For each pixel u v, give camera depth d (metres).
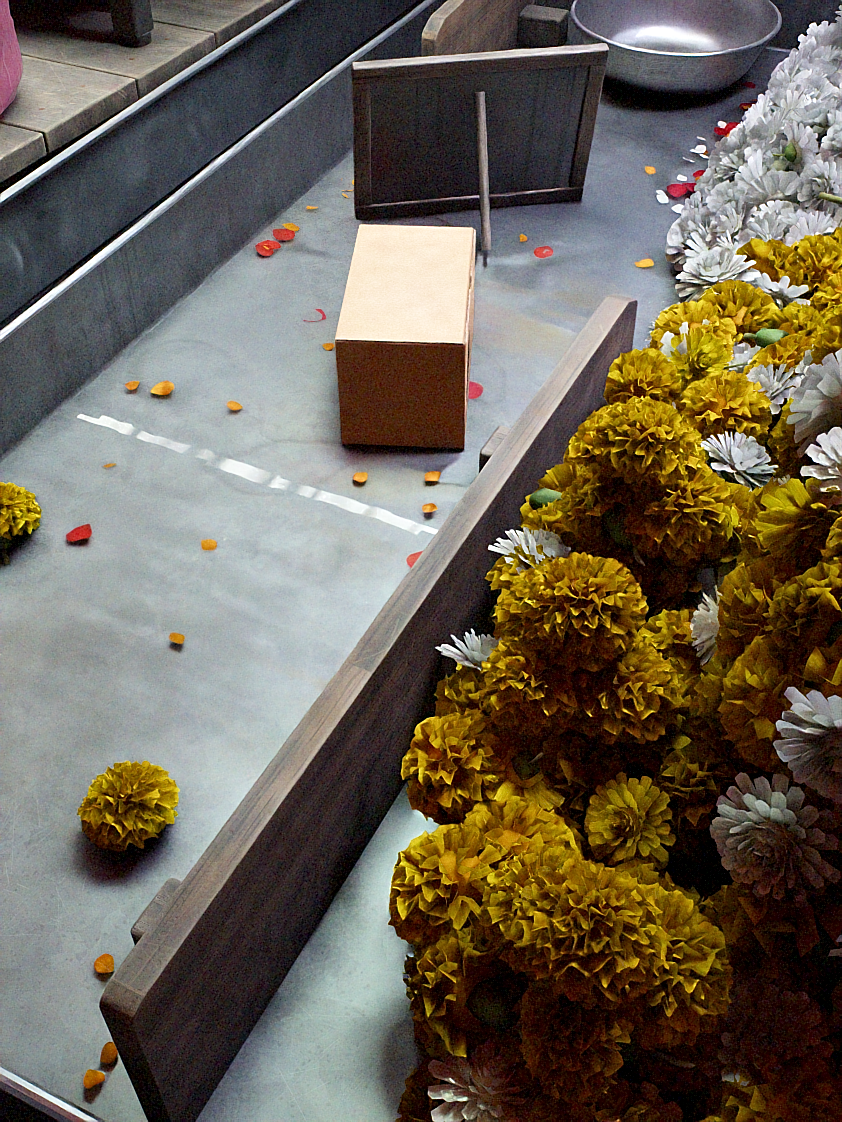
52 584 0.734
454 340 0.760
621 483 0.547
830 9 1.242
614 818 0.463
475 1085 0.413
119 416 0.851
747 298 0.710
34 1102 0.437
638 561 0.542
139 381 0.880
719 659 0.480
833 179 0.808
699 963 0.377
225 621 0.711
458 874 0.440
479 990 0.417
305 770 0.493
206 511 0.780
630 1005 0.371
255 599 0.723
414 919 0.436
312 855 0.533
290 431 0.837
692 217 0.953
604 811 0.465
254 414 0.852
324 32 1.186
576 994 0.360
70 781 0.632
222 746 0.647
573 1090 0.375
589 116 0.986
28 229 0.896
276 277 0.979
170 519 0.775
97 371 0.885
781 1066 0.393
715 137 1.147
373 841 0.604
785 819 0.390
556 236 1.020
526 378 0.878
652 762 0.500
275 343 0.913
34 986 0.552
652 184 1.082
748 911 0.392
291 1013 0.541
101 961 0.557
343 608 0.717
